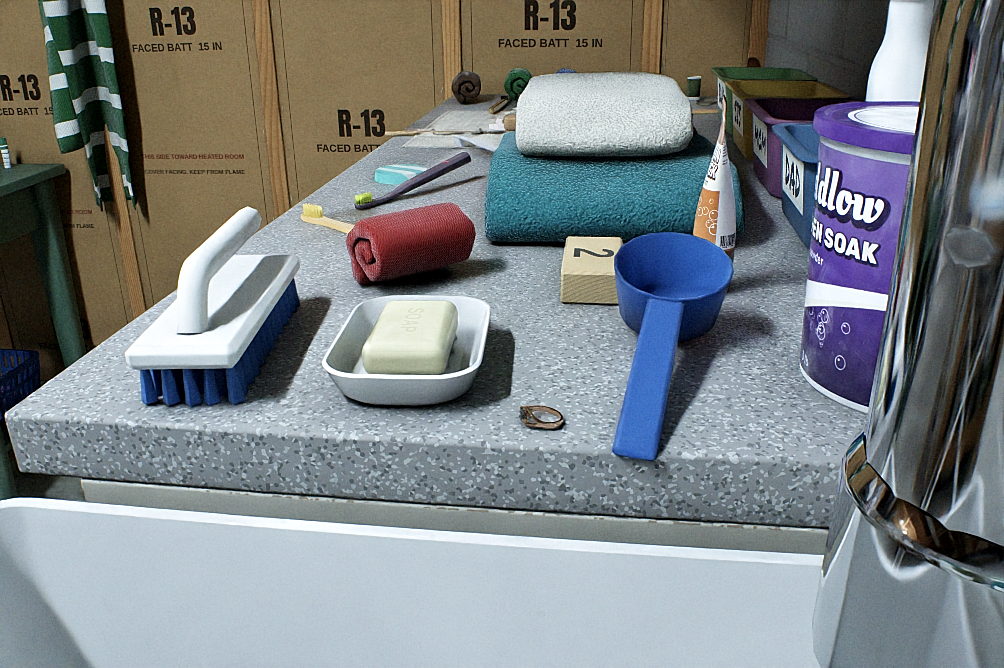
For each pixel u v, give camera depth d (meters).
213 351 0.451
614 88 0.821
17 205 1.825
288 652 0.458
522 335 0.556
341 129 1.824
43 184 1.885
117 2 1.779
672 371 0.502
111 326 2.100
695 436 0.430
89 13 1.709
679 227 0.713
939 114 0.051
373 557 0.429
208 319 0.487
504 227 0.726
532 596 0.424
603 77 0.859
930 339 0.054
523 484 0.434
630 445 0.414
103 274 2.046
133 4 1.777
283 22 1.754
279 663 0.462
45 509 0.448
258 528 0.433
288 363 0.520
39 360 2.019
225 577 0.447
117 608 0.465
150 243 1.996
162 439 0.454
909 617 0.058
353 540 0.427
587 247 0.649
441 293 0.632
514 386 0.486
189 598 0.455
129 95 1.859
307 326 0.575
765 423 0.442
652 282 0.574
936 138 0.052
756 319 0.576
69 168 1.946
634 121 0.739
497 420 0.449
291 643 0.456
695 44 1.661
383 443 0.435
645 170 0.739
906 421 0.057
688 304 0.503
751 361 0.513
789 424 0.440
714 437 0.429
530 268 0.683
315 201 0.903
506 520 0.444
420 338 0.473
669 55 1.677
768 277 0.656
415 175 0.975
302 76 1.792
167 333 0.468
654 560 0.407
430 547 0.422
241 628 0.457
